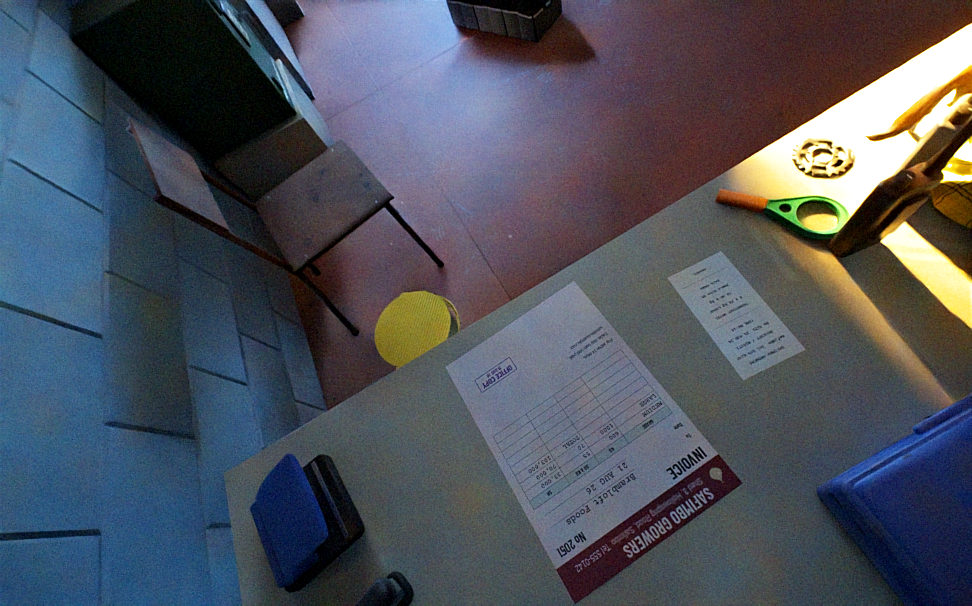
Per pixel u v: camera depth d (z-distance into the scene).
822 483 0.419
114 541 0.695
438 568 0.464
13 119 0.981
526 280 1.631
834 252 0.509
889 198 0.412
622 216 1.656
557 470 0.479
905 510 0.333
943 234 0.494
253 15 2.059
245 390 1.206
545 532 0.455
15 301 0.757
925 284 0.475
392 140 2.170
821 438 0.435
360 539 0.496
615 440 0.479
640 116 1.857
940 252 0.486
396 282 1.771
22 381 0.698
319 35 2.799
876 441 0.423
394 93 2.338
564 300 0.568
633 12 2.170
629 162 1.762
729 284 0.526
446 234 1.820
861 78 1.678
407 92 2.315
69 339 0.811
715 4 2.055
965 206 0.481
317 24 2.869
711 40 1.957
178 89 1.576
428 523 0.487
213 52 1.542
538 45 2.230
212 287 1.331
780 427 0.448
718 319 0.511
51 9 1.352
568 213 1.721
